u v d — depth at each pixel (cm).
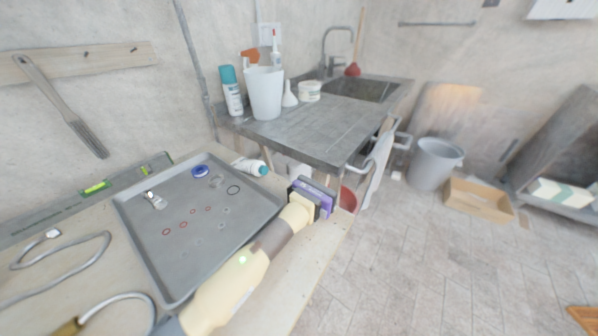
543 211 139.3
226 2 67.8
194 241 41.0
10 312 31.6
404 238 123.9
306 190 43.7
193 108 72.5
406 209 142.9
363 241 122.7
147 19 52.7
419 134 183.0
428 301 95.9
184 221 45.0
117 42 49.7
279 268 36.5
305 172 128.0
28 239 42.4
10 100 40.2
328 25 124.2
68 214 46.8
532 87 131.8
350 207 141.6
